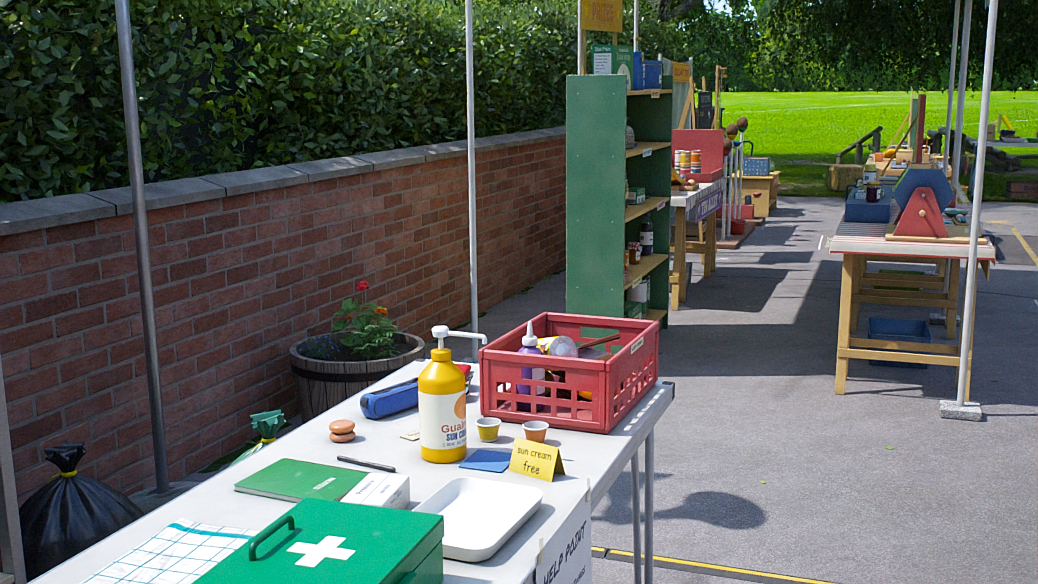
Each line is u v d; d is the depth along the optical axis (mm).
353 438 2124
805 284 7491
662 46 13428
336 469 1934
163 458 3449
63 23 3736
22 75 3483
